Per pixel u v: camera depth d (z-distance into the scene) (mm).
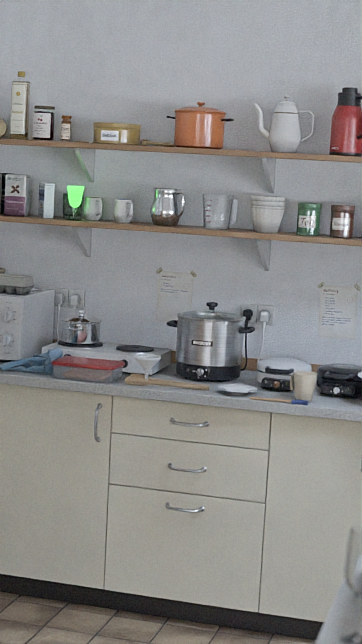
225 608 4573
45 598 4770
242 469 4419
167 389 4456
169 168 4963
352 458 4305
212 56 4862
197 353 4624
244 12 4807
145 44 4930
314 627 4488
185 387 4479
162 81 4929
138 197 5012
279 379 4519
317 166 4800
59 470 4614
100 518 4592
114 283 5083
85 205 4922
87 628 4497
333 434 4313
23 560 4699
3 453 4669
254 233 4653
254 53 4815
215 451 4439
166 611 4639
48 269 5156
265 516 4416
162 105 4940
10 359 4805
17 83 4899
